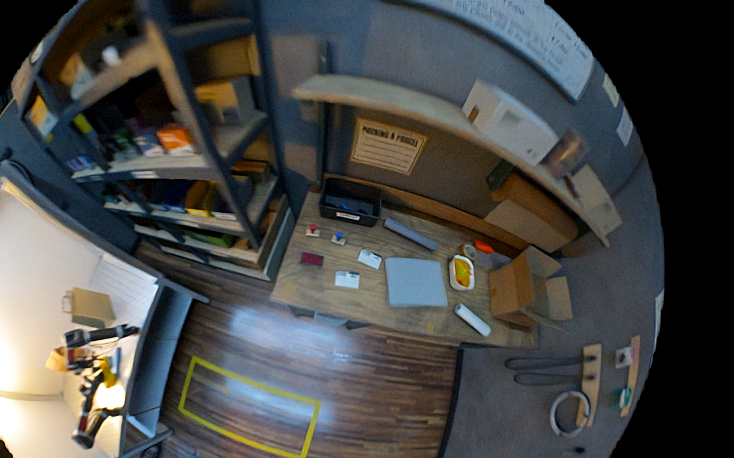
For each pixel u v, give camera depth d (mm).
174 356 1435
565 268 546
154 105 459
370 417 1255
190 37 183
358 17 267
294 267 824
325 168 907
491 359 1009
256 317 1607
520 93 249
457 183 718
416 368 1404
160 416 1182
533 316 482
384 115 569
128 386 746
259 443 1164
